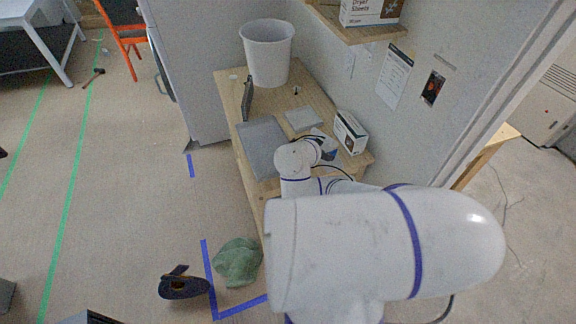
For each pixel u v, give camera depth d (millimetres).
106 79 2867
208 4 1502
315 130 954
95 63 3078
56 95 2669
